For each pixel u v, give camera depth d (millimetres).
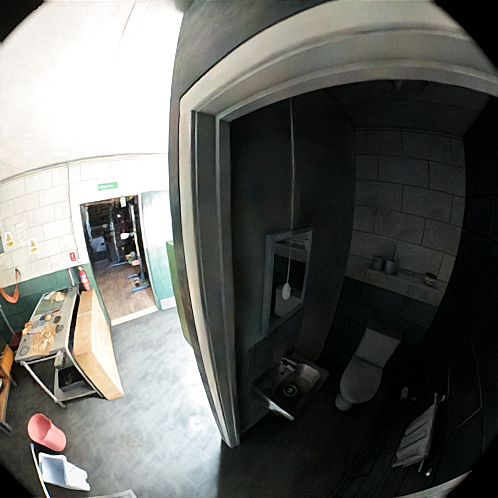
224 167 330
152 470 582
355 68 97
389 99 518
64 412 731
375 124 891
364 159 1118
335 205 957
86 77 328
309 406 1245
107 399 1133
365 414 976
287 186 594
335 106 775
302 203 686
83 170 1584
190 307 452
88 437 632
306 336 1170
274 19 84
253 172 476
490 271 223
